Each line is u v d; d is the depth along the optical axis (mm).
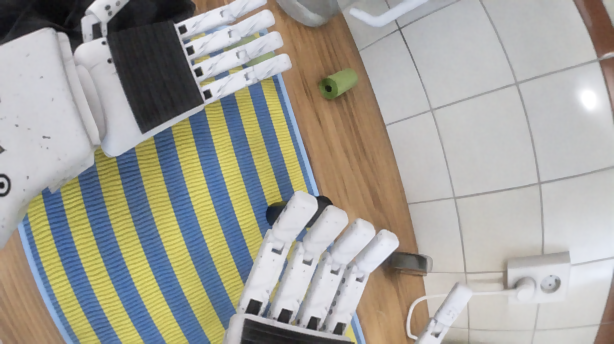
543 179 272
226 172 238
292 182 288
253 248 242
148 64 137
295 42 337
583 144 212
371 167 398
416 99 399
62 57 66
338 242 152
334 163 343
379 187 404
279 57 187
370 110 428
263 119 277
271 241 143
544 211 276
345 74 349
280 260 141
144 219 179
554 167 255
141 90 133
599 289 191
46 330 94
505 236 332
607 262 184
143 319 157
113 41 112
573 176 233
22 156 50
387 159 435
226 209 231
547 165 264
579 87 197
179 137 212
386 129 452
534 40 230
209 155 229
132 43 125
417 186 439
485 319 372
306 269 146
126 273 159
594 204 206
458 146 367
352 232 144
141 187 182
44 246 114
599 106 178
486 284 367
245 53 193
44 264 110
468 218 378
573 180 233
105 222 156
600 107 177
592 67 171
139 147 185
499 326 349
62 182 92
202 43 177
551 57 218
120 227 164
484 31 282
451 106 359
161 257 182
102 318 134
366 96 429
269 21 175
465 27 301
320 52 369
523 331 308
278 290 145
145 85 136
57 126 64
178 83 157
